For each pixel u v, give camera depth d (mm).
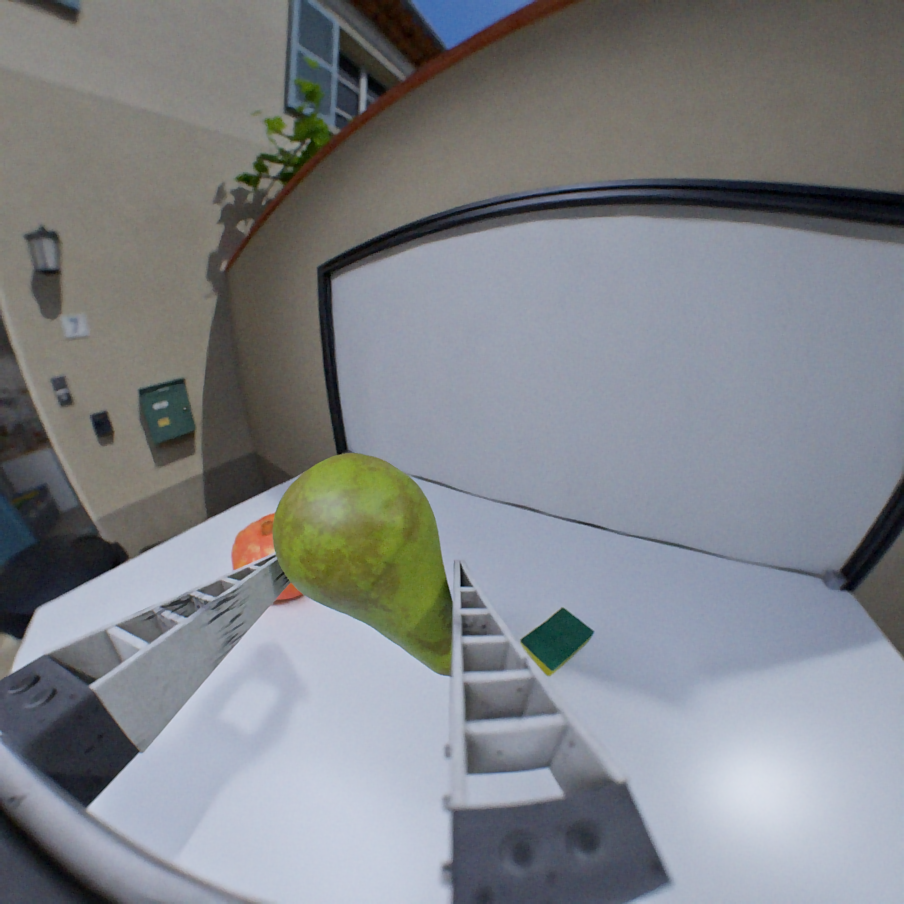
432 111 367
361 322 652
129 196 613
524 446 545
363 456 92
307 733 177
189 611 52
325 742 173
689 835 75
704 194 196
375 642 300
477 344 515
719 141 177
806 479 253
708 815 83
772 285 210
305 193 668
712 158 196
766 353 250
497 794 138
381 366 669
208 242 1108
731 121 153
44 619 161
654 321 336
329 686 234
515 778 150
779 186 138
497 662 56
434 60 284
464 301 494
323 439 1075
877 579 197
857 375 170
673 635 264
